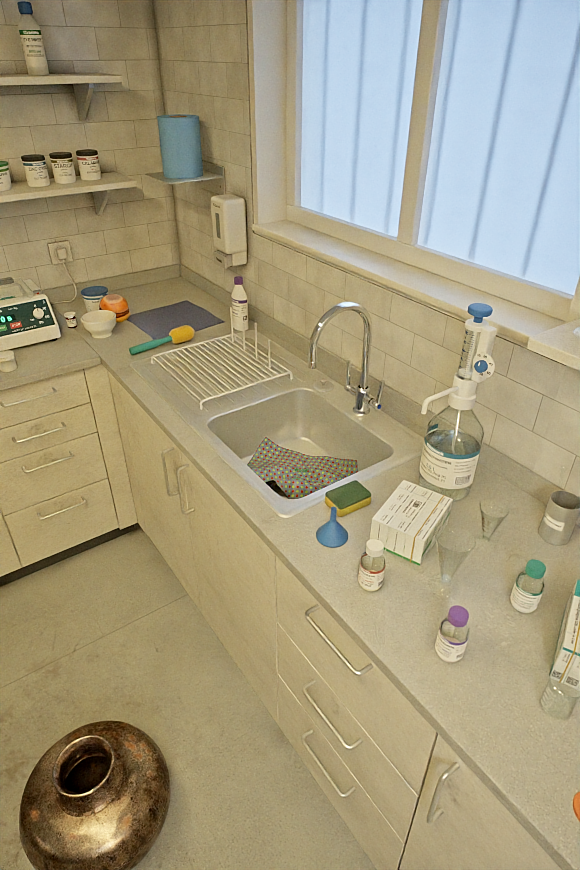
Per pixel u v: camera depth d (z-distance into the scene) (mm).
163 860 1528
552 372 1227
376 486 1402
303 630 1309
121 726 1566
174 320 2250
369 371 1748
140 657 2037
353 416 1665
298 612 1299
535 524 1292
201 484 1579
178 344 2070
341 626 1092
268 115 1844
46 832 1348
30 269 2292
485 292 1457
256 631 1597
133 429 2009
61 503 2200
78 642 2087
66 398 2008
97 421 2123
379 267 1619
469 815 964
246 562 1480
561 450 1271
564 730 901
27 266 2281
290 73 1795
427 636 1045
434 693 952
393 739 1108
